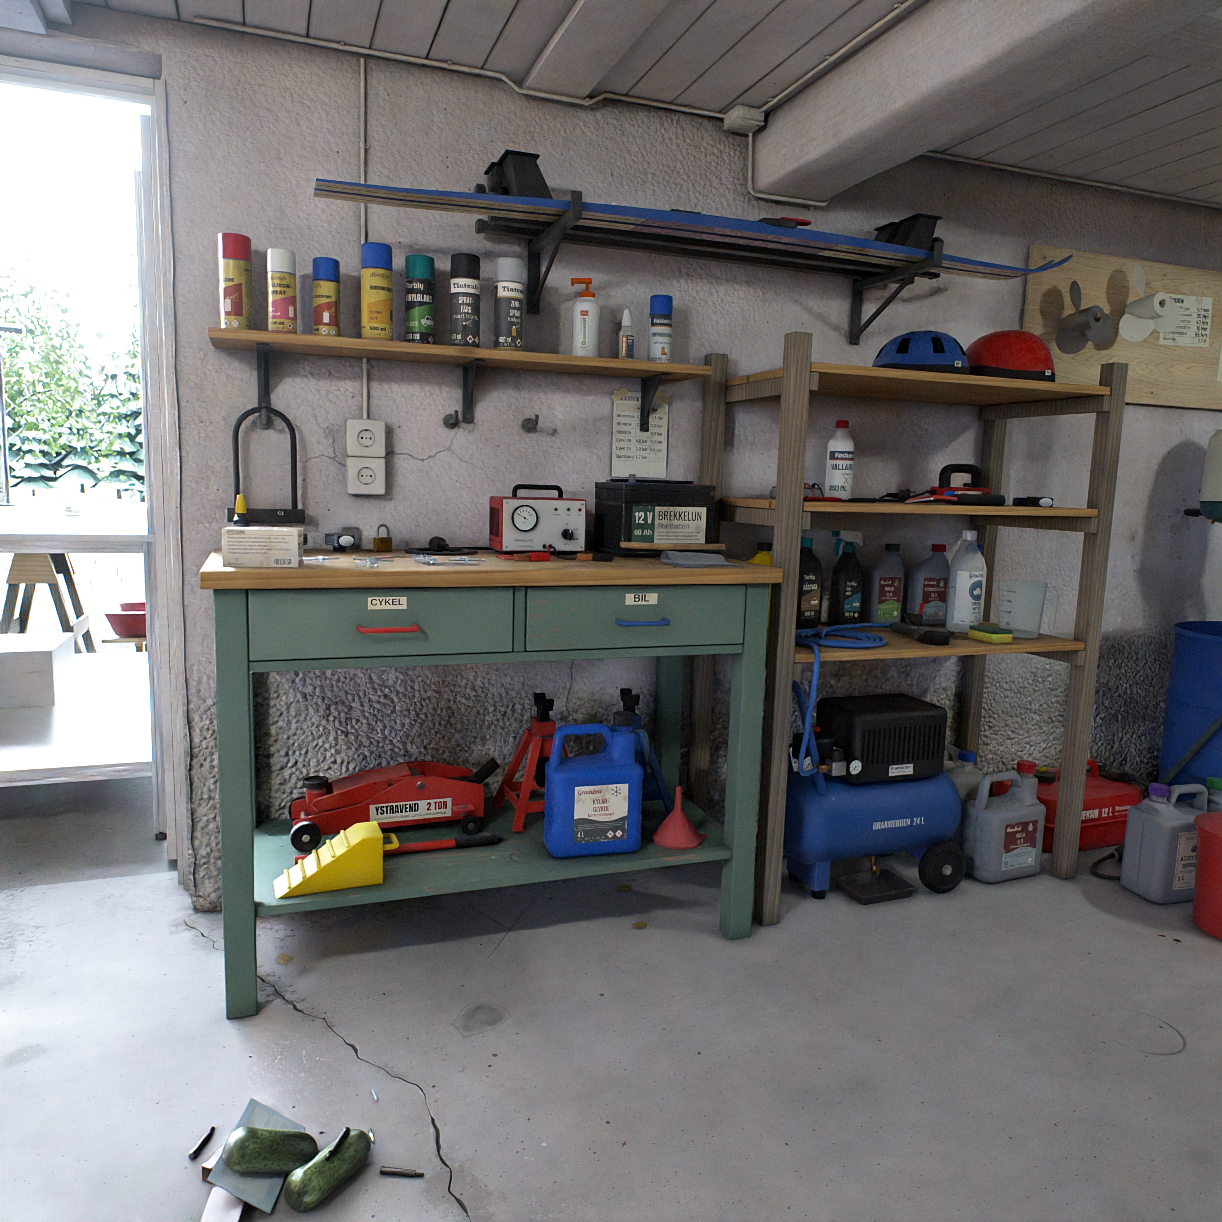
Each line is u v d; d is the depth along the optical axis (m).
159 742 2.530
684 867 2.491
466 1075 1.599
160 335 2.115
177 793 2.266
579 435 2.313
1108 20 1.450
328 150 2.027
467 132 2.122
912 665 2.762
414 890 1.836
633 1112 1.517
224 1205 1.267
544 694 2.252
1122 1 1.392
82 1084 1.546
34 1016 1.732
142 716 2.975
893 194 2.520
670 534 2.193
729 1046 1.704
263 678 2.138
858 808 2.282
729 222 2.041
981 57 1.608
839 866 2.530
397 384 2.146
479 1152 1.417
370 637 1.728
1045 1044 1.739
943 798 2.371
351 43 1.975
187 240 1.961
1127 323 2.739
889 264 2.303
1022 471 2.802
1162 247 2.867
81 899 2.204
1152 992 1.934
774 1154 1.433
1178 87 2.067
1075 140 2.394
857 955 2.050
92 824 2.666
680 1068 1.635
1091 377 2.810
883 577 2.551
